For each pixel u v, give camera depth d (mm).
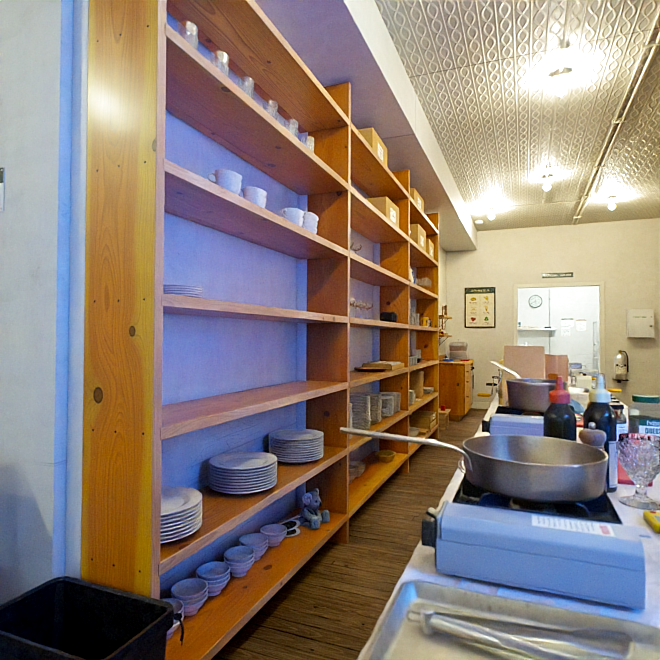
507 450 1006
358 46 2721
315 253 2909
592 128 4531
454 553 725
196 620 1859
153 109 1454
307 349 3109
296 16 2470
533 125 4474
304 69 2415
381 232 4227
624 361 7814
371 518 3416
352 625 2142
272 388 2609
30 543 1557
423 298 6111
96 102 1540
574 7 2881
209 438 2276
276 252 2893
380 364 4168
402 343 4600
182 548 1559
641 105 4081
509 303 8672
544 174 5802
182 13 1993
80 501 1538
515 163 5444
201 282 2221
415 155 4331
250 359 2617
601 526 701
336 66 2923
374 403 3842
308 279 3115
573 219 7969
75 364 1557
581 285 8237
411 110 3745
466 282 8957
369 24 2732
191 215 2019
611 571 649
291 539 2611
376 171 3864
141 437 1448
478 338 8860
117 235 1498
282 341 2963
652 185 6193
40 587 1444
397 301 4625
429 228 5849
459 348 8518
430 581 723
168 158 2016
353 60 2859
